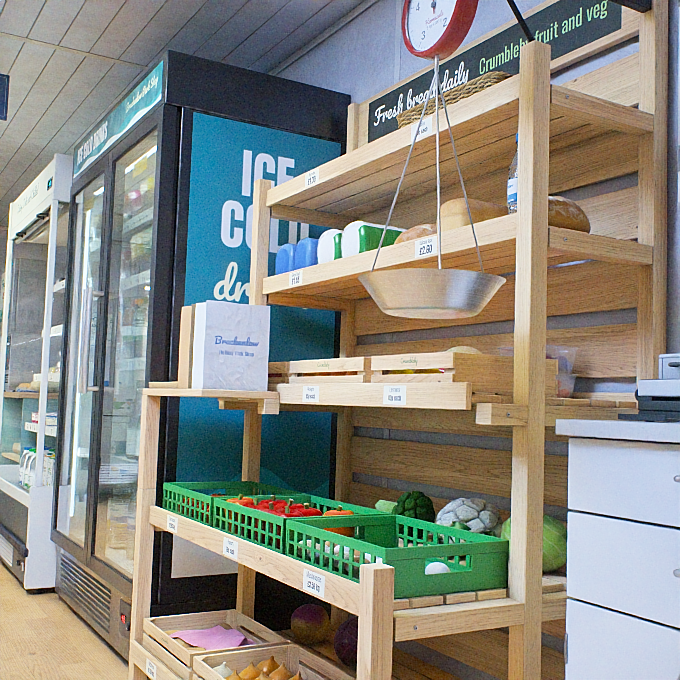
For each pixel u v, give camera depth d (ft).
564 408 5.418
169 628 8.219
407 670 7.688
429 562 6.009
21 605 11.658
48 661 9.256
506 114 6.109
